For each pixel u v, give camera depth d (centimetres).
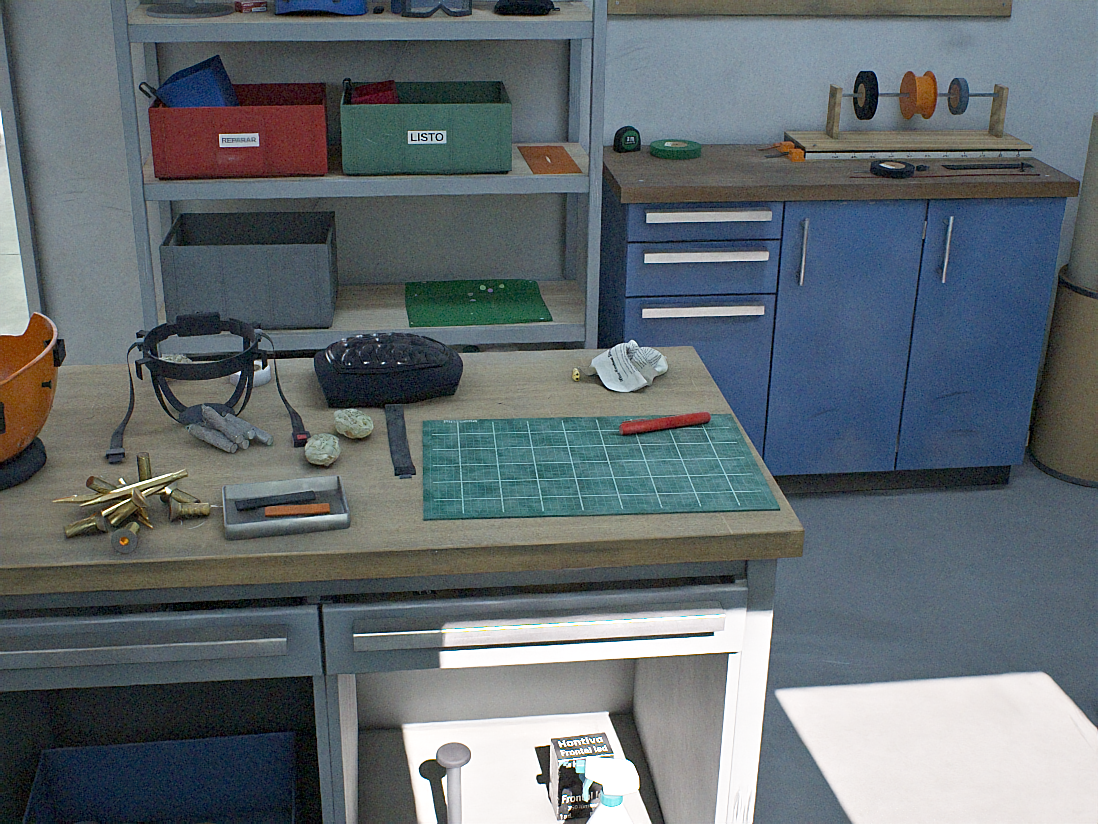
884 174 333.9
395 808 227.7
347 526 166.2
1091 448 372.5
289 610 165.5
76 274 362.2
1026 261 343.9
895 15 360.8
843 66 364.7
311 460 180.4
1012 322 350.4
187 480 177.9
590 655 172.9
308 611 165.5
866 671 293.6
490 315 344.2
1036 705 282.7
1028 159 356.6
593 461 184.2
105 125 347.6
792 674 292.3
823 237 334.8
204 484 176.9
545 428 193.9
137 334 195.6
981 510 363.3
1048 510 363.7
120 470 180.3
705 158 351.0
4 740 209.6
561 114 360.8
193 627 164.4
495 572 165.1
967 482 375.9
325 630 166.8
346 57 348.2
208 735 243.6
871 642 304.1
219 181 316.3
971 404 358.6
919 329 348.0
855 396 353.4
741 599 172.3
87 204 355.1
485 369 215.0
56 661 160.1
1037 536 350.3
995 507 365.0
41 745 231.4
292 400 202.6
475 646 170.3
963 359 352.9
